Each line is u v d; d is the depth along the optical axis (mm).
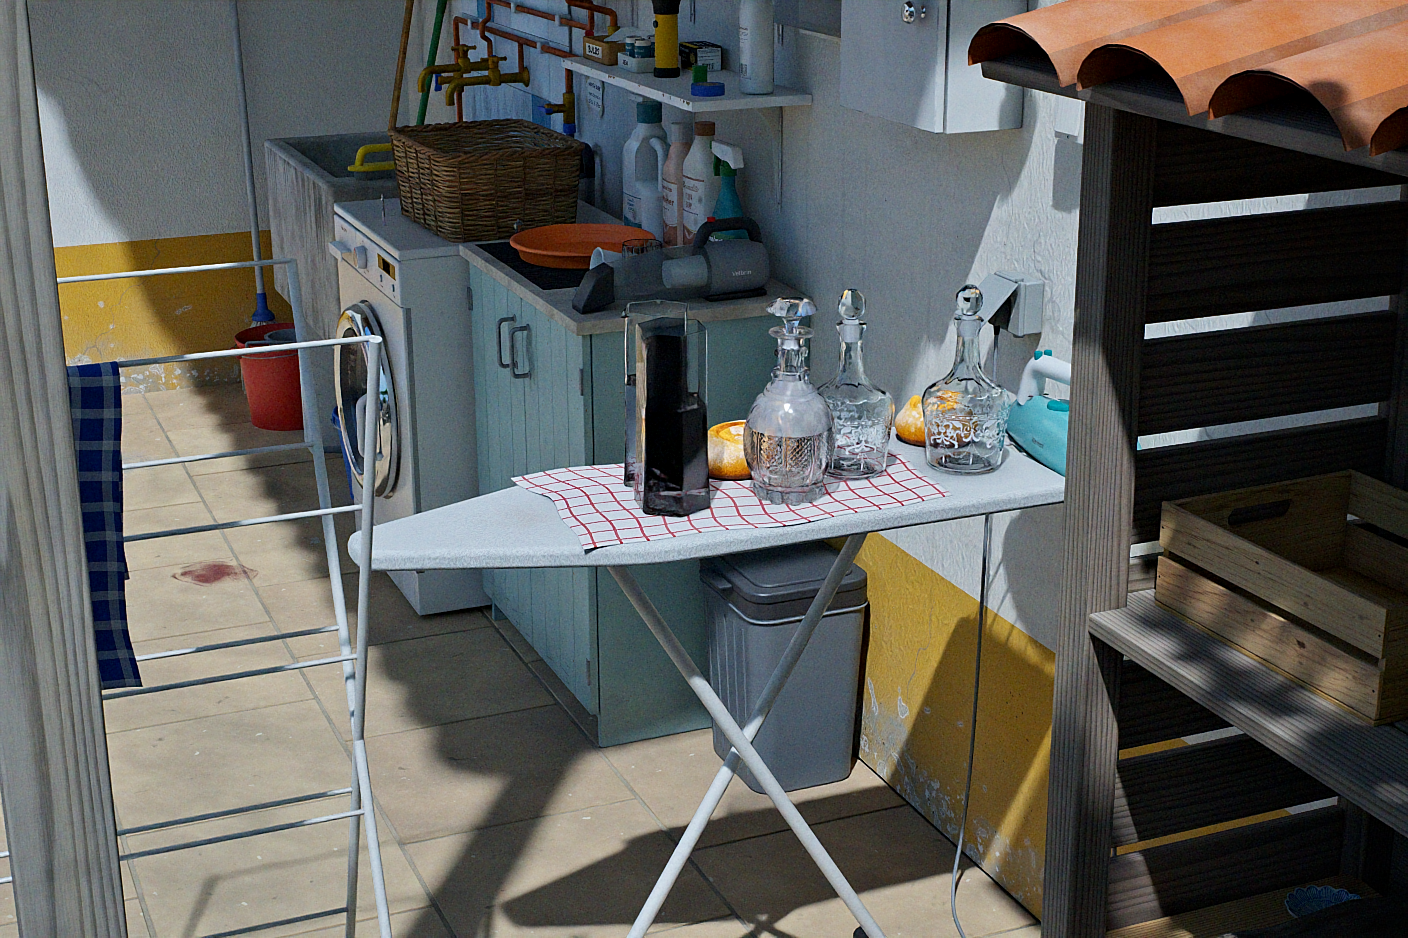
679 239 4146
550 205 4432
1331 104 1552
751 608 3631
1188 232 2140
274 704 4159
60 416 1864
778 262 3969
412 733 4025
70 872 1997
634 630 3912
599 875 3491
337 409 5353
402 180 4607
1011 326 3100
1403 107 1477
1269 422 2621
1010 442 2995
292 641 4468
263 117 6251
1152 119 2038
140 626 4550
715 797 2912
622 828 3650
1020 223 3122
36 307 1828
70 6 5939
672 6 3912
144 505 5331
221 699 4180
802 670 3695
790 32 3788
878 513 2659
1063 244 3018
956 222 3304
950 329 3368
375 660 4367
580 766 3884
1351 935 2250
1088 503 2154
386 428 4483
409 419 4414
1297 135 1626
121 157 6119
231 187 6274
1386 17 1790
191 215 6251
